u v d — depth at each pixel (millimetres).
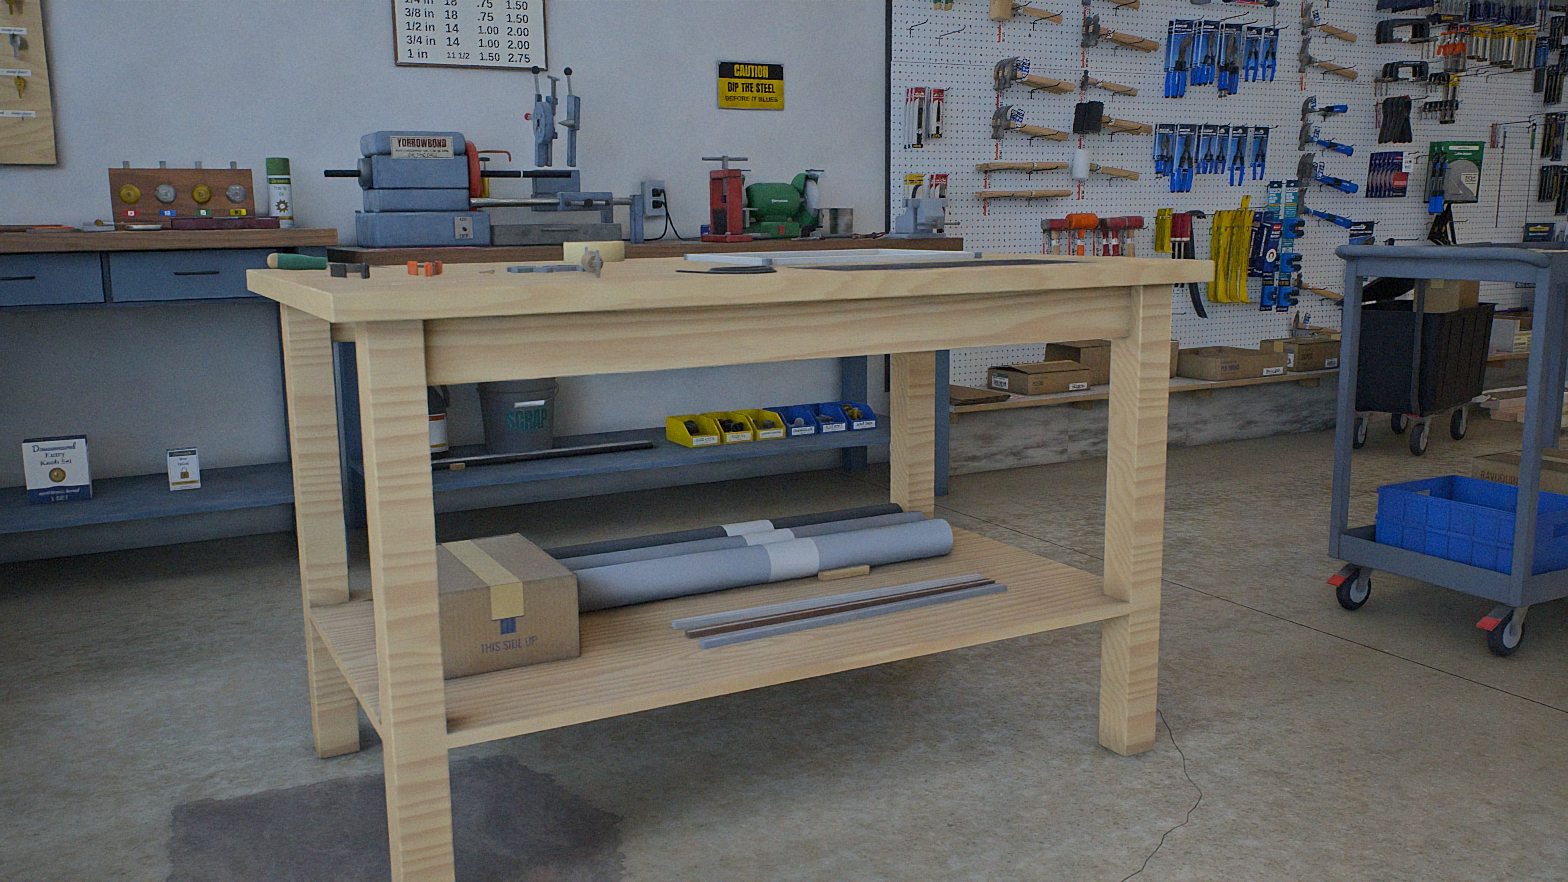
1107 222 5178
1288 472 4752
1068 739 2382
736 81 4519
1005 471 4833
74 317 3697
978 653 2851
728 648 2043
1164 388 2216
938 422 4381
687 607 2259
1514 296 6615
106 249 3177
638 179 4415
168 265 3274
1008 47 4972
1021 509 4216
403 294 1564
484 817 2101
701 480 4690
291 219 3808
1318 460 4969
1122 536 2255
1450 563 2859
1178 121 5417
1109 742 2333
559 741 2401
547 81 4223
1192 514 4119
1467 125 6259
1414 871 1895
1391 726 2424
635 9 4324
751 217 4451
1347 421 3063
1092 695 2597
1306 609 3134
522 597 1953
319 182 3947
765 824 2066
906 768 2267
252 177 3858
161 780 2255
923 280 1905
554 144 4264
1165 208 5376
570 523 4100
